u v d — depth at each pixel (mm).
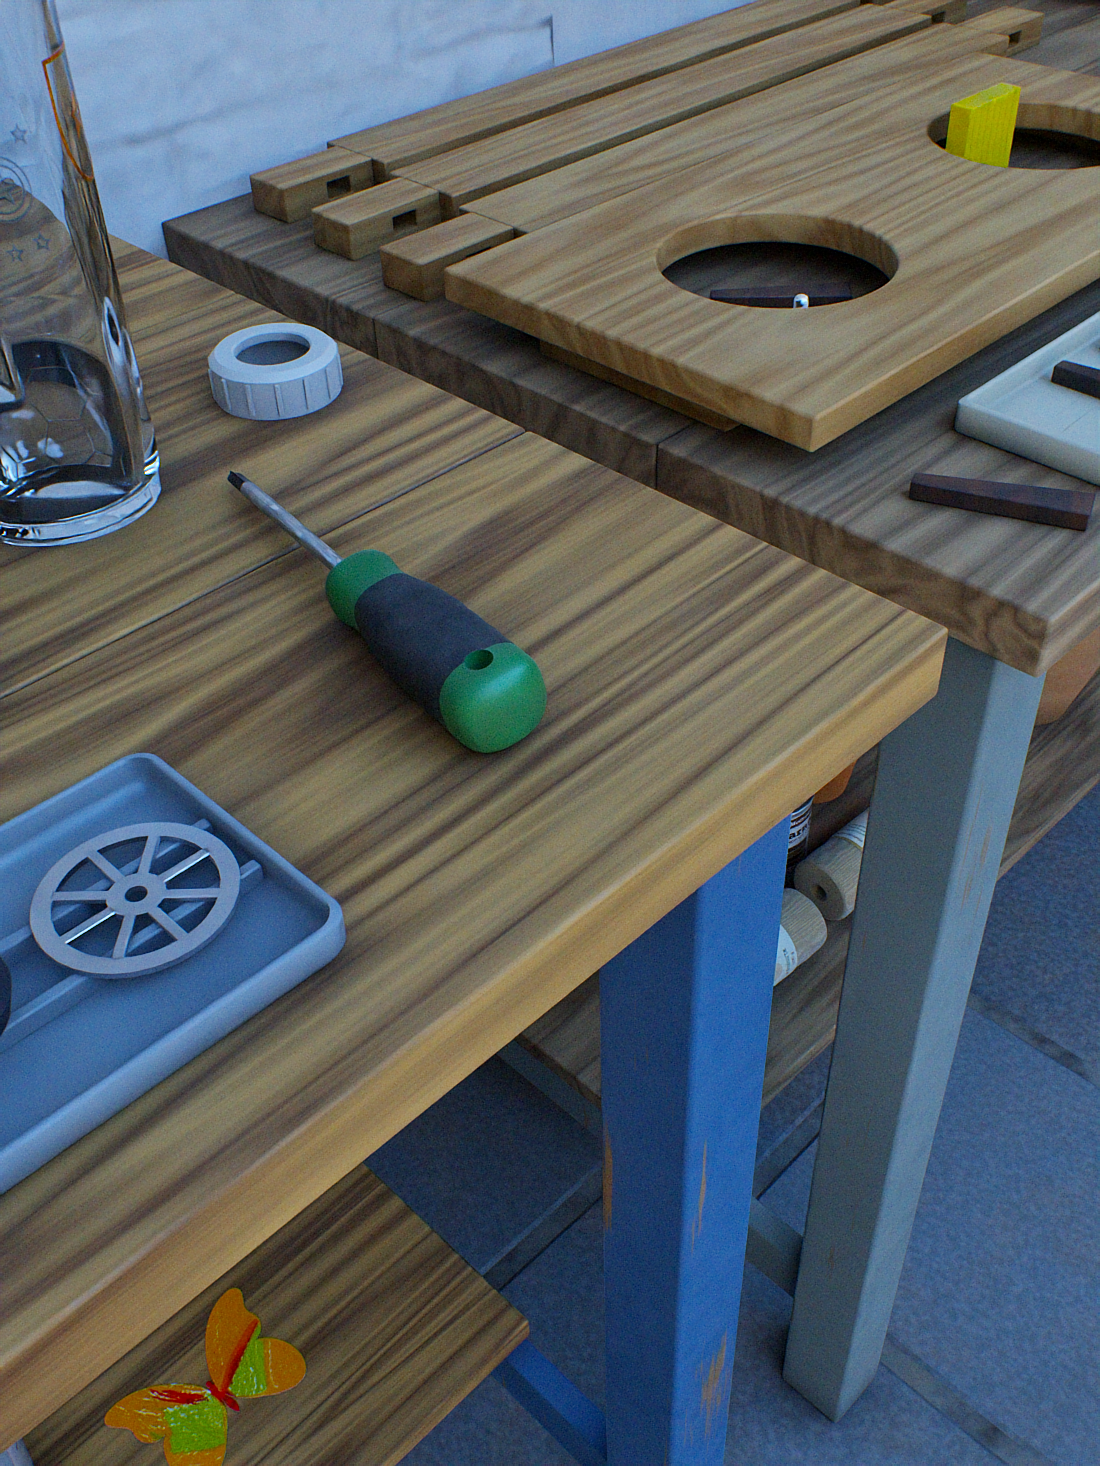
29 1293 323
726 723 466
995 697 662
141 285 742
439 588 480
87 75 842
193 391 651
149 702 482
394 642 464
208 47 888
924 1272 1240
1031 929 1530
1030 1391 1161
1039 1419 1144
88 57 838
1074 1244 1256
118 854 423
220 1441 983
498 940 398
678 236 798
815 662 489
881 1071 864
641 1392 828
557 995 417
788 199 825
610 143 954
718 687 480
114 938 398
